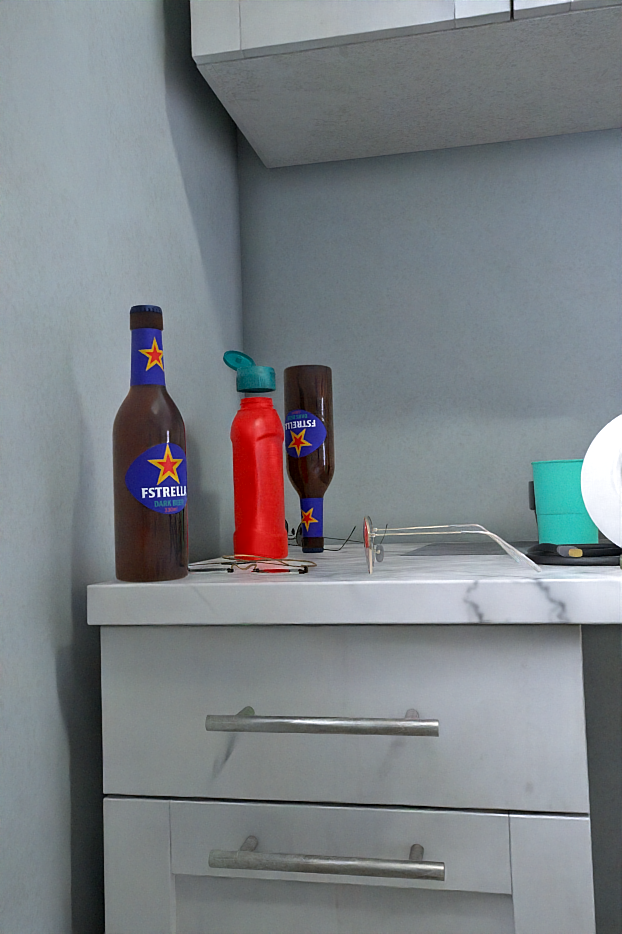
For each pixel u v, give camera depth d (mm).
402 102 1102
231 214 1266
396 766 660
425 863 617
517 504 1212
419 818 655
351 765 667
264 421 932
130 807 702
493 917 651
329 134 1189
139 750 702
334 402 1269
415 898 663
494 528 1217
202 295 1125
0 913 634
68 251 772
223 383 1198
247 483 924
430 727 615
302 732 636
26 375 694
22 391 687
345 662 670
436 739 654
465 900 655
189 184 1093
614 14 921
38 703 694
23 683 673
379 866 620
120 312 874
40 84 736
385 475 1250
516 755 642
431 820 653
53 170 751
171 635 699
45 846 697
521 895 638
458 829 649
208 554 1109
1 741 642
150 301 952
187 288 1070
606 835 1175
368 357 1261
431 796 654
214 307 1172
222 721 647
